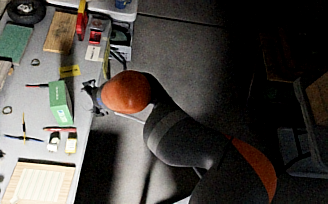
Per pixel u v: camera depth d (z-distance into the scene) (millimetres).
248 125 2272
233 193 488
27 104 1257
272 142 2227
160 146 592
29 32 1446
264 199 503
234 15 2972
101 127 2040
